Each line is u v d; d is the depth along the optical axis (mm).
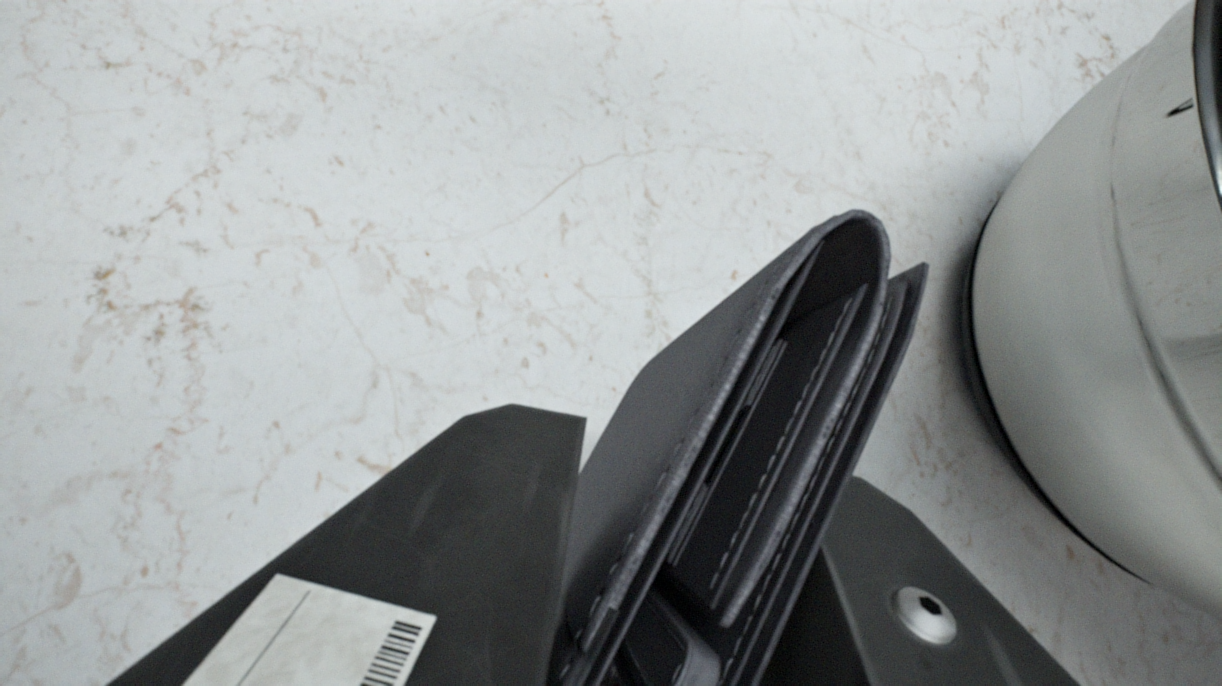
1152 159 156
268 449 206
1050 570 253
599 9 283
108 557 189
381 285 229
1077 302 176
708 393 67
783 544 68
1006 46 332
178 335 210
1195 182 144
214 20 243
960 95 315
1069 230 181
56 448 194
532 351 234
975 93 318
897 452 253
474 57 263
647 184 264
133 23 236
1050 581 252
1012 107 321
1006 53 331
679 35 289
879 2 322
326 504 205
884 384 69
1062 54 340
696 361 83
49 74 225
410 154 245
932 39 322
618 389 236
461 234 240
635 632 86
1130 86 175
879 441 253
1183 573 178
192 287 215
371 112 246
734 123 282
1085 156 184
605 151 264
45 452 193
